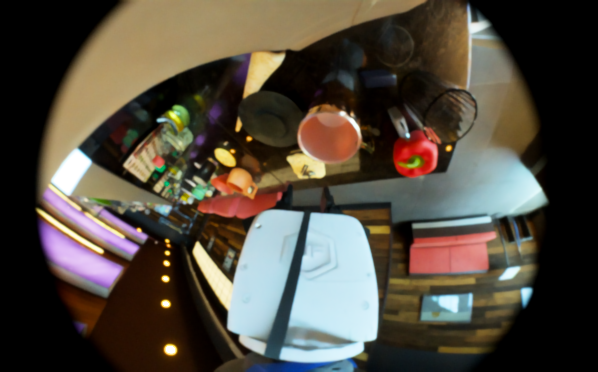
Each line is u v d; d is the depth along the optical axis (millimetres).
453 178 748
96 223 970
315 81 155
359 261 72
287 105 186
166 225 4794
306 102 192
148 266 1818
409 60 78
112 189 140
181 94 203
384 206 1510
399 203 1450
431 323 746
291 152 288
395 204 1501
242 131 289
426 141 121
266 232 92
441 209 1187
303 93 178
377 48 85
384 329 1158
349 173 316
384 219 1436
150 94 137
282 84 171
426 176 915
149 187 485
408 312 1113
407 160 161
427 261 1335
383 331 1141
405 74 96
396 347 821
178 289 1878
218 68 152
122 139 125
